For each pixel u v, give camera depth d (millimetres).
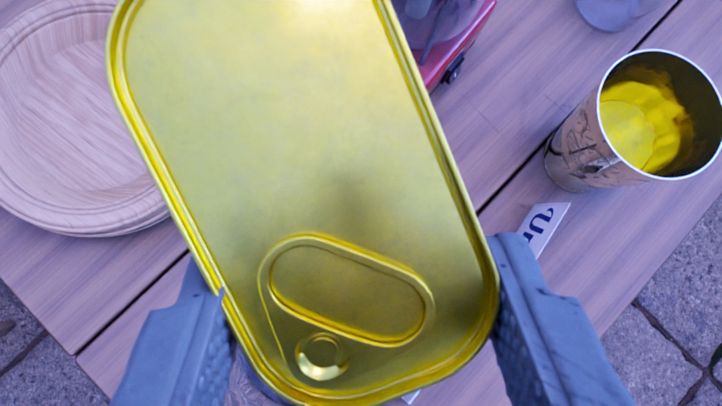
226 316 118
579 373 96
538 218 462
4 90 421
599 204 489
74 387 1243
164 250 454
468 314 122
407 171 115
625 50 519
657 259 484
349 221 117
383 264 117
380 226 118
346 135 113
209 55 110
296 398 124
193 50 110
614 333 1357
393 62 110
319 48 110
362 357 122
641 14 528
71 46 440
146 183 413
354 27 109
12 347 1249
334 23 109
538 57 511
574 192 488
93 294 444
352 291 121
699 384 1349
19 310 1265
